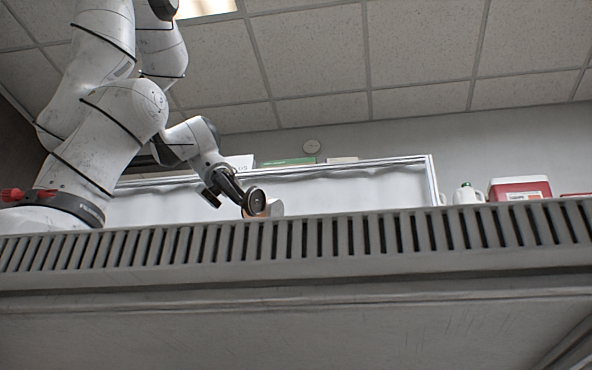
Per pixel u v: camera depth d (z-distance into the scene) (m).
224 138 3.057
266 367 0.739
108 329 0.586
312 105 2.795
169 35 1.041
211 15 2.286
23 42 2.458
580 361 0.512
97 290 0.418
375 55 2.459
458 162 2.602
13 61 2.573
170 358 0.709
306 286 0.374
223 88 2.700
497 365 0.682
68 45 2.467
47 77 2.669
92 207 0.650
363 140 2.828
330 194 1.995
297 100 2.764
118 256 0.382
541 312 0.480
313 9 2.235
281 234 0.362
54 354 0.717
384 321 0.520
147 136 0.750
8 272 0.389
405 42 2.380
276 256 0.352
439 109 2.787
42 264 0.392
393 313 0.496
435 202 1.829
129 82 0.727
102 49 0.775
